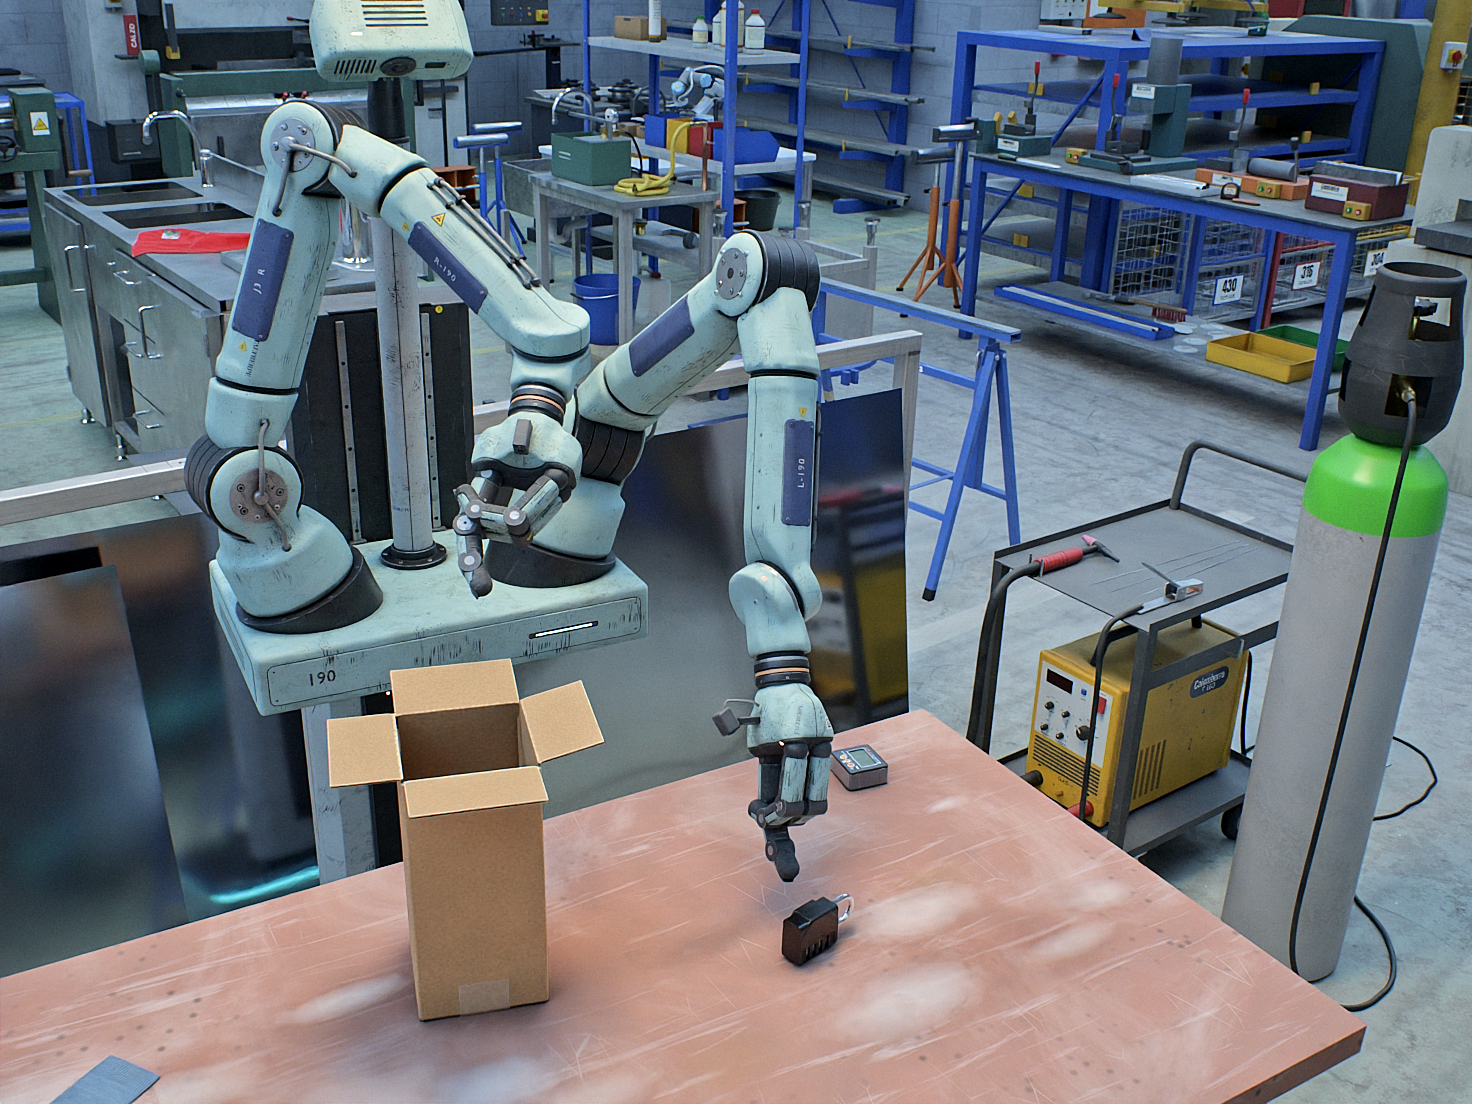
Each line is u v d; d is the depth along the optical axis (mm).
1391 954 2843
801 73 5760
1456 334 2382
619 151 5816
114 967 1467
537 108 8646
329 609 1762
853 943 1535
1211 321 7070
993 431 5803
